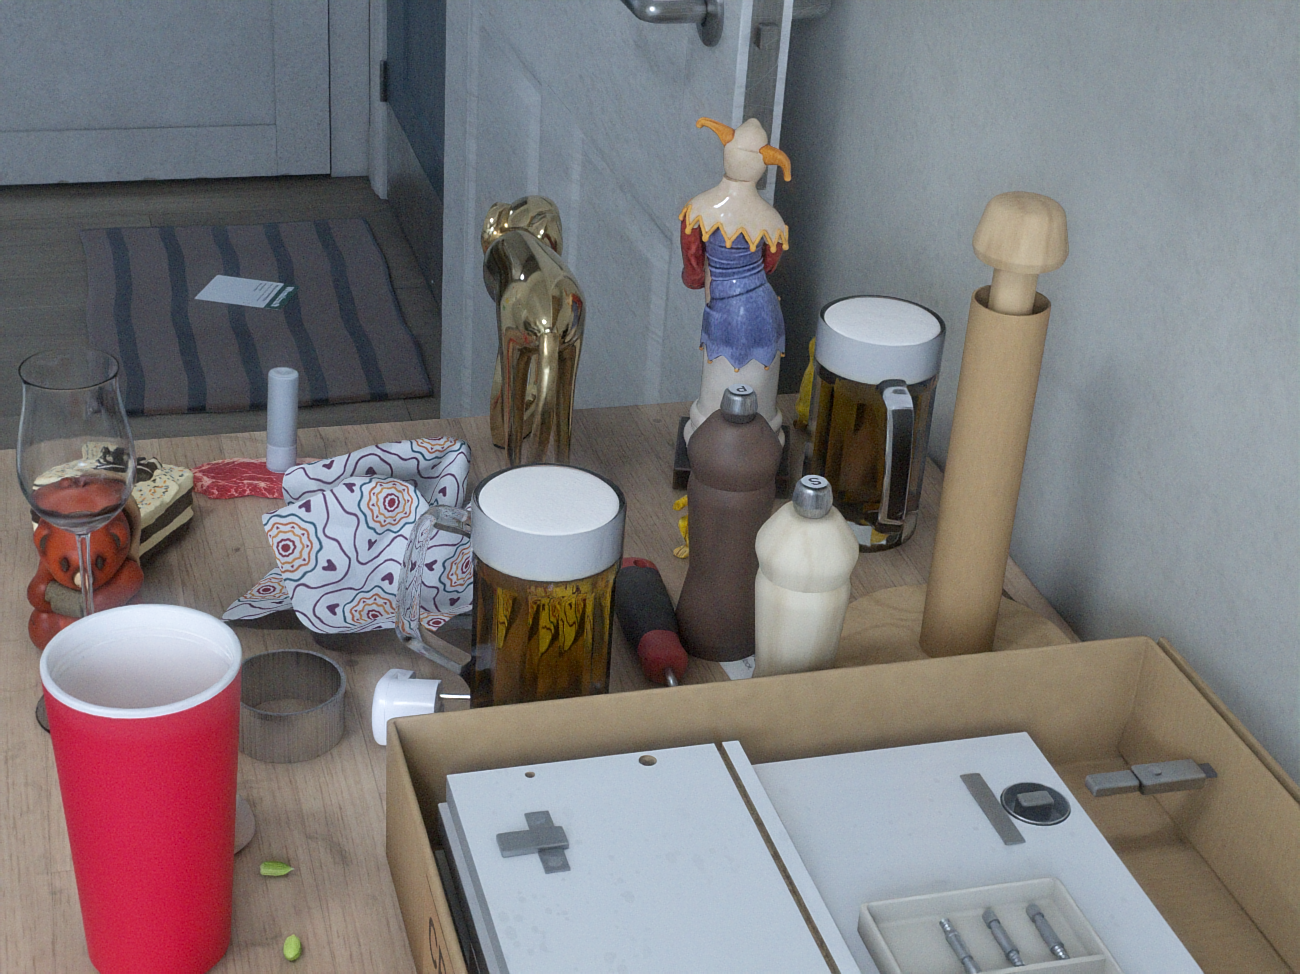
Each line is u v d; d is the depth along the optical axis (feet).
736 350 4.482
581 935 2.983
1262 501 3.608
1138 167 3.925
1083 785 3.730
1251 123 3.550
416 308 11.320
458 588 4.087
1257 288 3.571
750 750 3.556
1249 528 3.654
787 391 5.923
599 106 6.042
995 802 3.395
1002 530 3.828
